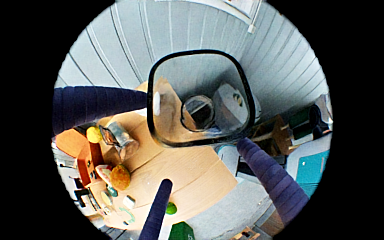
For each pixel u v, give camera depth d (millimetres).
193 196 211
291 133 428
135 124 288
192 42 266
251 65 550
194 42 270
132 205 146
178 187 222
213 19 160
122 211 125
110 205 115
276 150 687
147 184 214
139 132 278
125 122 287
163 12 80
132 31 94
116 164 221
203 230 534
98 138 199
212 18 154
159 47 215
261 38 249
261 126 795
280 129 467
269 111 653
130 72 225
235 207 737
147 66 259
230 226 527
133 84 280
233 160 810
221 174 243
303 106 216
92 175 147
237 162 801
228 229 487
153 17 85
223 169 250
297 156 107
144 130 282
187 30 198
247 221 512
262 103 694
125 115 298
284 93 386
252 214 587
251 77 648
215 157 265
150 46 193
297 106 287
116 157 231
